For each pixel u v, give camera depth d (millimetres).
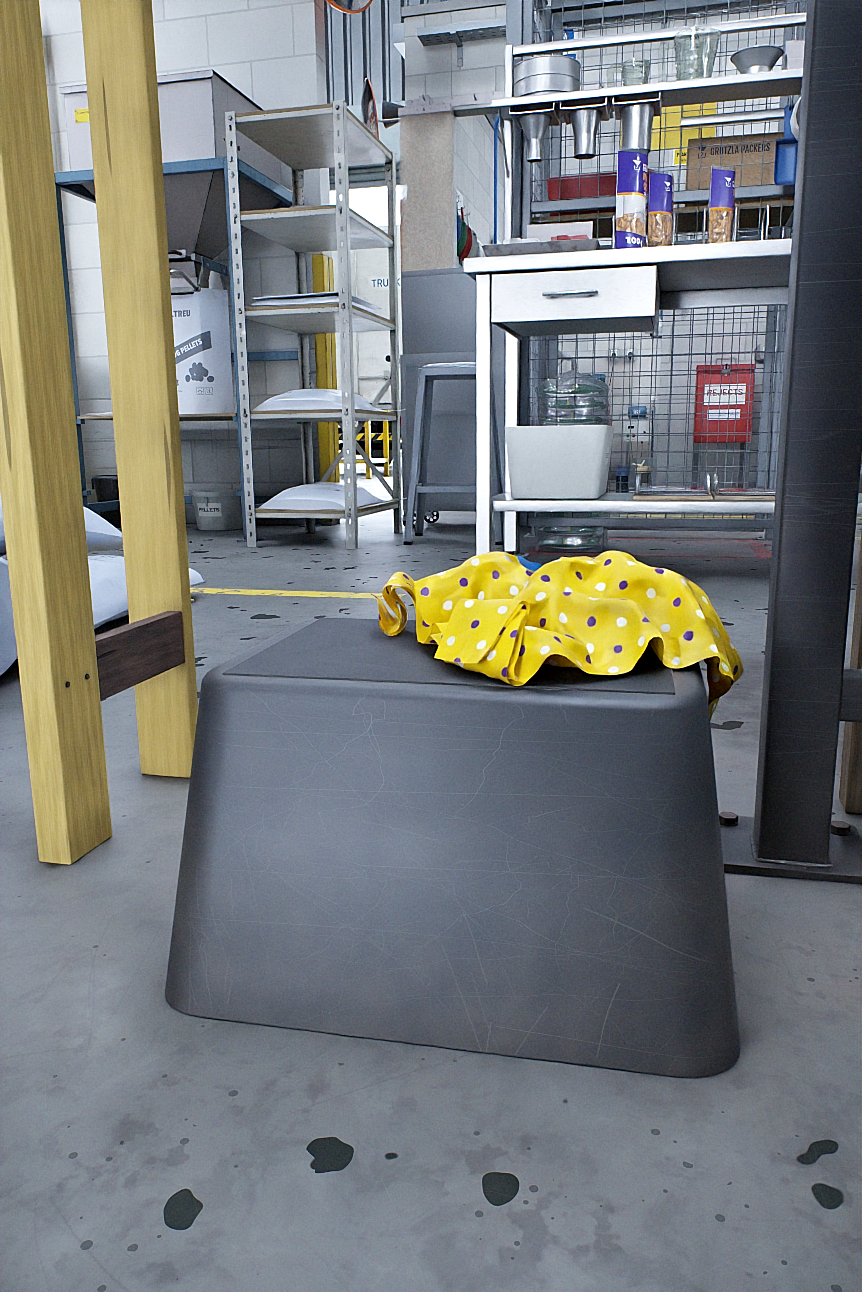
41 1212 485
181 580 1063
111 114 970
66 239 4478
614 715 572
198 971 646
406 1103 562
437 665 660
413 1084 579
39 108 798
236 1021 644
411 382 4108
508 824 591
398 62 8927
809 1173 505
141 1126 546
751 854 874
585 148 2699
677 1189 496
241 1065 598
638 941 580
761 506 2473
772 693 828
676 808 572
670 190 2640
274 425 4415
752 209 2877
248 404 3459
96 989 683
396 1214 482
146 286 999
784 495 792
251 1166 515
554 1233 469
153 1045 619
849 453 773
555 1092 570
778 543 804
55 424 836
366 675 634
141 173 975
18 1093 575
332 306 3315
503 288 2468
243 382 3480
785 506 794
